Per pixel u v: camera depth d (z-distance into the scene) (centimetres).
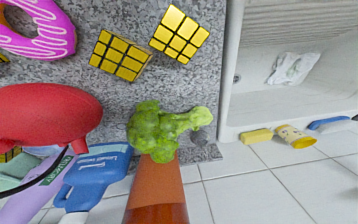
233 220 24.7
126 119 28.5
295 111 43.6
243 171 33.8
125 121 28.9
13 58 17.3
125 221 16.9
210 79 24.3
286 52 50.2
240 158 37.6
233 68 23.4
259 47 45.8
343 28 38.2
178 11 12.4
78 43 17.2
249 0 22.6
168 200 18.6
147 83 23.0
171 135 17.7
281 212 25.1
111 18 15.9
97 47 13.5
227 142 43.0
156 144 16.8
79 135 18.2
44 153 25.4
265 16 27.9
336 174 30.9
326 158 35.1
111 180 26.3
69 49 15.7
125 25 16.6
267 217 24.6
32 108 13.4
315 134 44.0
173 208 17.9
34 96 14.0
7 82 19.3
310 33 39.1
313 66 58.1
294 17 29.1
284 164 34.6
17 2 11.9
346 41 45.8
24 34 15.7
